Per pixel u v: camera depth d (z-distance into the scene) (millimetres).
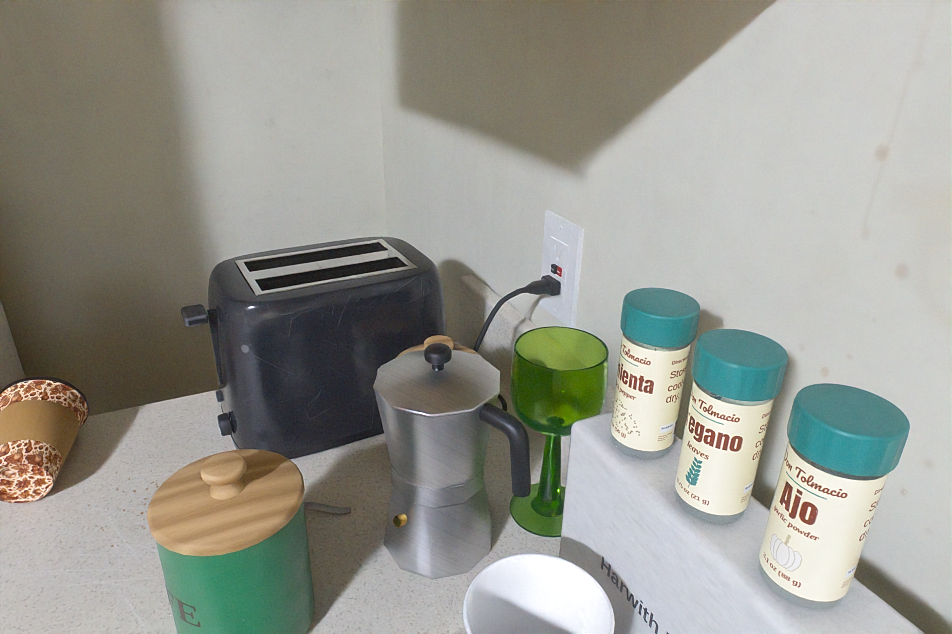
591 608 424
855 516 307
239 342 639
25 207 996
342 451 724
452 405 502
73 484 670
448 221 981
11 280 1026
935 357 379
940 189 361
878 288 401
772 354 352
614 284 637
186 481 481
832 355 437
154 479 678
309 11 1058
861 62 388
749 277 487
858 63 389
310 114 1120
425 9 925
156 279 1116
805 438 305
